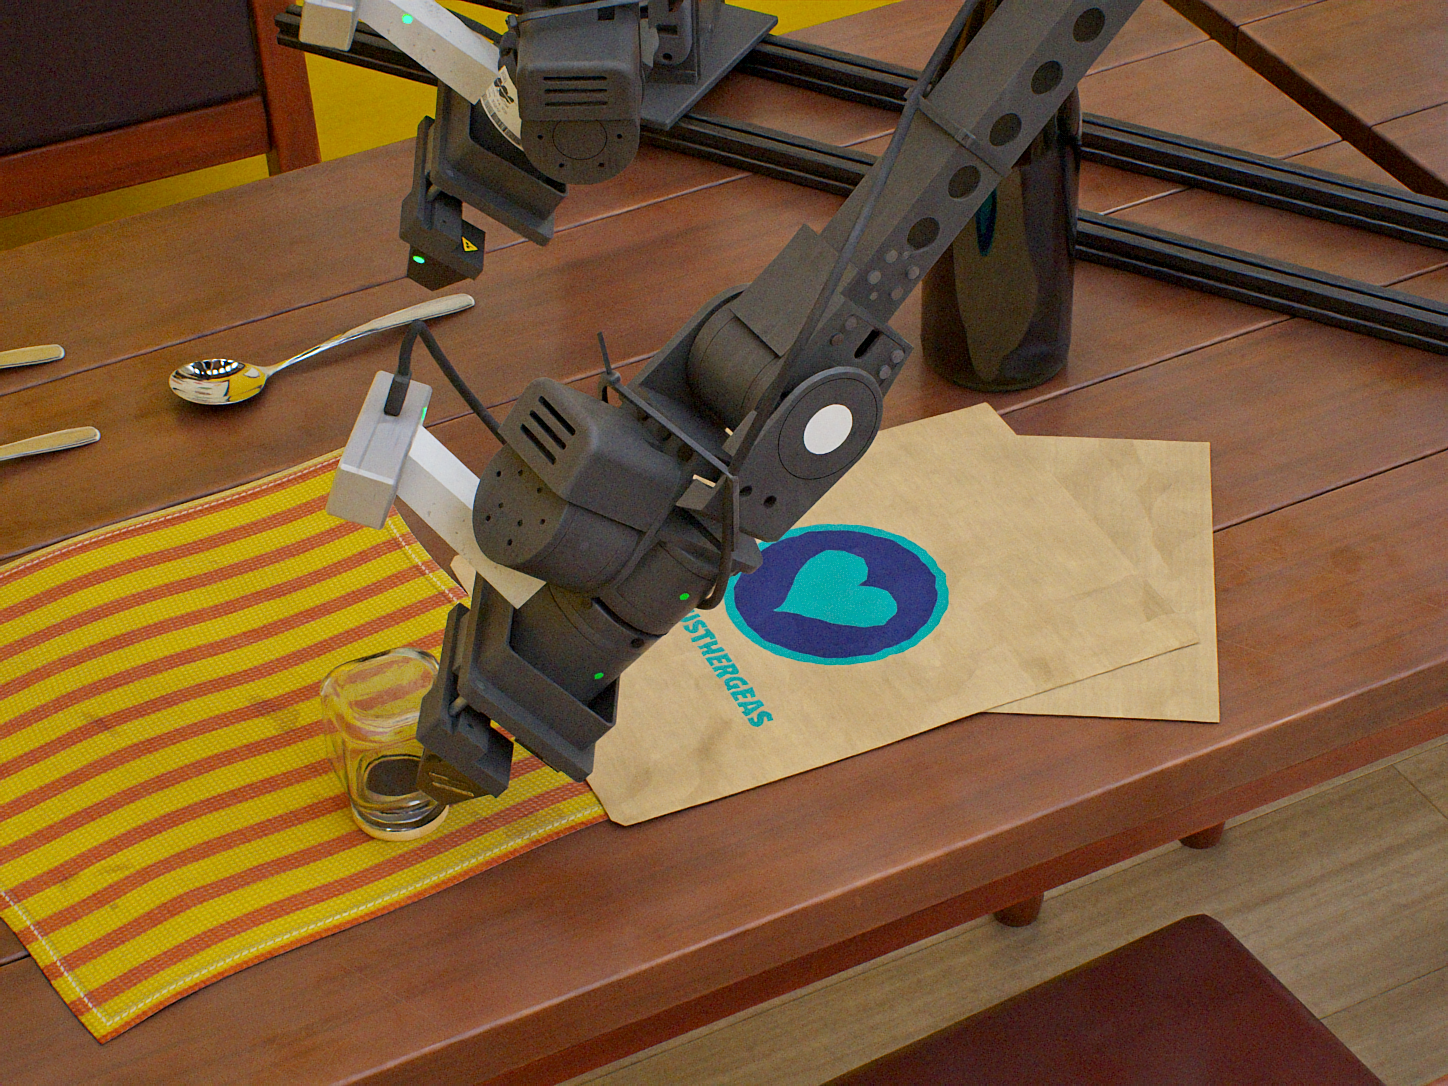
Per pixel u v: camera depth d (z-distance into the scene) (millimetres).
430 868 1471
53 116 2293
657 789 1506
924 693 1555
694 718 1546
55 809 1507
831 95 1991
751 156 1921
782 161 1909
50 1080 1378
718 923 1442
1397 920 2506
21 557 1655
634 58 1576
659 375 1402
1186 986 1821
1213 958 1838
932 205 1371
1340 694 1552
